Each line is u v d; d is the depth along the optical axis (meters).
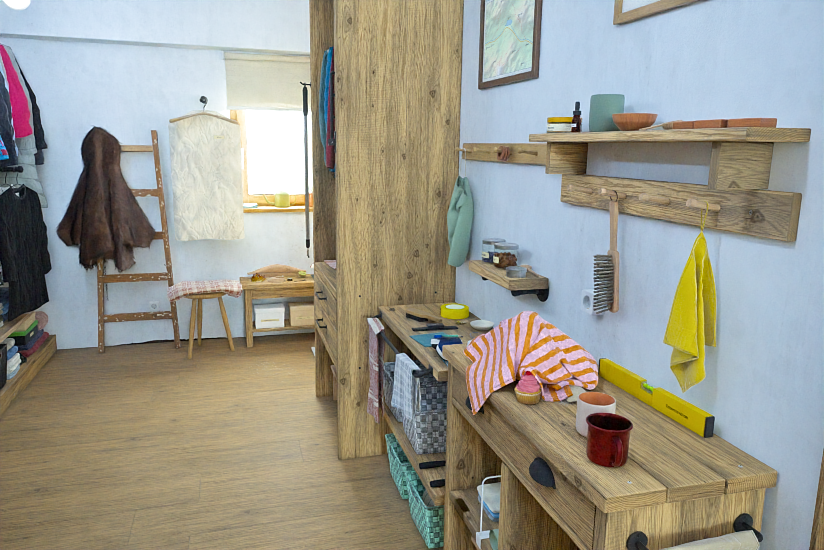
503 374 1.612
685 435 1.389
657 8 1.509
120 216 4.217
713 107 1.375
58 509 2.562
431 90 2.774
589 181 1.811
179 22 4.168
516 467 1.549
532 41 2.138
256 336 4.870
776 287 1.236
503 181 2.425
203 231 4.486
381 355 2.651
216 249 4.678
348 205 2.769
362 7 2.628
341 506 2.603
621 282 1.720
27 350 4.019
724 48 1.339
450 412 1.990
